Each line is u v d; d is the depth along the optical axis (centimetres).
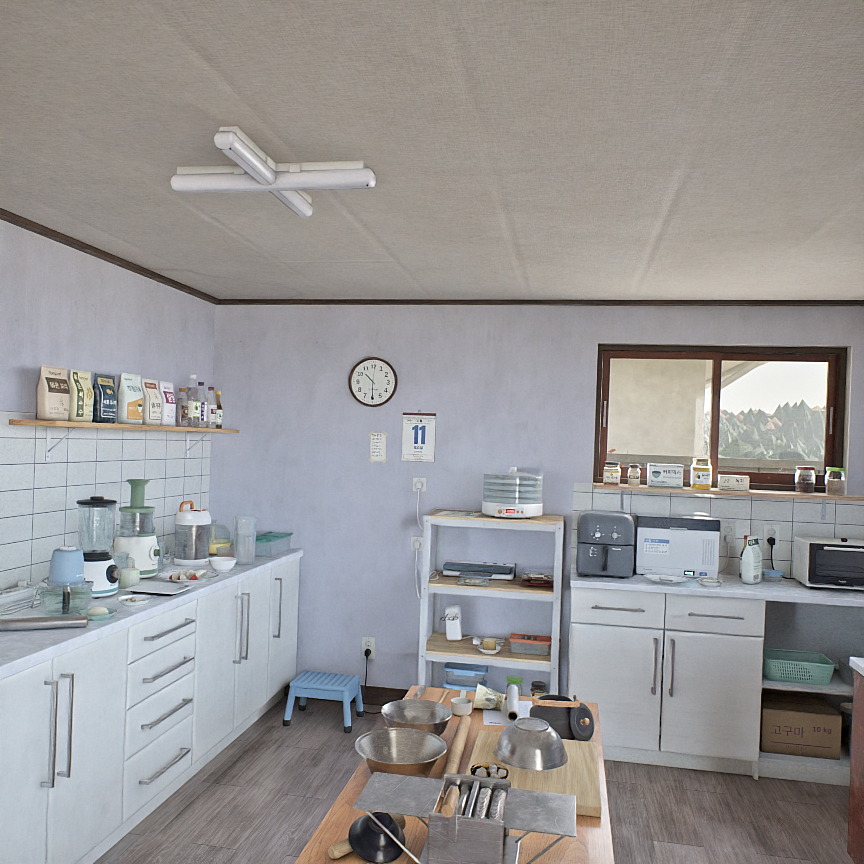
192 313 423.6
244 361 446.4
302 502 439.6
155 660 286.2
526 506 383.5
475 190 235.9
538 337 415.0
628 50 149.6
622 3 133.8
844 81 158.9
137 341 371.3
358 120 187.1
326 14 140.7
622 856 280.9
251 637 373.4
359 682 411.6
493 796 165.6
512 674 417.1
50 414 291.6
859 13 134.3
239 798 315.0
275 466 442.7
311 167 216.4
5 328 285.0
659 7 134.6
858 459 385.3
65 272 317.2
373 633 431.6
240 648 352.4
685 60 152.6
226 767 343.8
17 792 215.7
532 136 193.0
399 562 428.9
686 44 146.6
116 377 355.3
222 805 308.6
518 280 363.6
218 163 220.4
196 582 327.8
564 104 174.3
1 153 218.6
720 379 405.2
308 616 438.7
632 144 195.8
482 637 414.2
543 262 326.0
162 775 294.3
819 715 353.1
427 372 426.3
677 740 355.6
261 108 182.2
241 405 446.7
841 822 312.9
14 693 213.1
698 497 399.2
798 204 238.2
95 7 141.1
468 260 327.2
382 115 183.7
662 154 201.8
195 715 319.2
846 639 385.0
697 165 208.3
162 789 295.0
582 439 410.5
